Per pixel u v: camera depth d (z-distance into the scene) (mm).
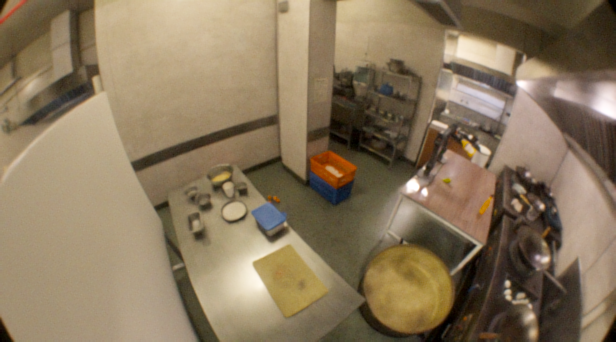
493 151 3185
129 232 599
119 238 485
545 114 1212
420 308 1197
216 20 1730
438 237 2062
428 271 1456
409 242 2047
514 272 743
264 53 2349
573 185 727
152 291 533
